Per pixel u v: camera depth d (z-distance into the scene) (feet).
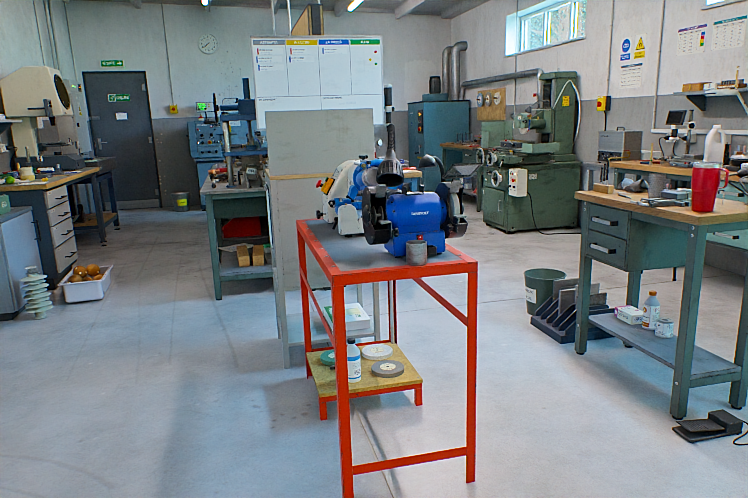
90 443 7.562
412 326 11.383
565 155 19.978
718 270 14.528
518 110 24.148
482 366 9.463
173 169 28.890
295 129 8.754
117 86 27.428
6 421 8.212
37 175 15.595
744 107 12.372
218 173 16.452
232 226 17.504
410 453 7.084
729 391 8.346
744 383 7.731
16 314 12.852
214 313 12.583
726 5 13.721
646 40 16.425
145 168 28.571
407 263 5.787
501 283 14.065
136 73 27.636
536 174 19.481
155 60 27.551
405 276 5.703
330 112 8.818
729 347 9.869
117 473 6.885
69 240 15.832
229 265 14.108
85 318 12.551
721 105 14.113
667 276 14.164
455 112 28.651
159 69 27.683
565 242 18.241
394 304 9.360
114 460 7.156
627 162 14.438
